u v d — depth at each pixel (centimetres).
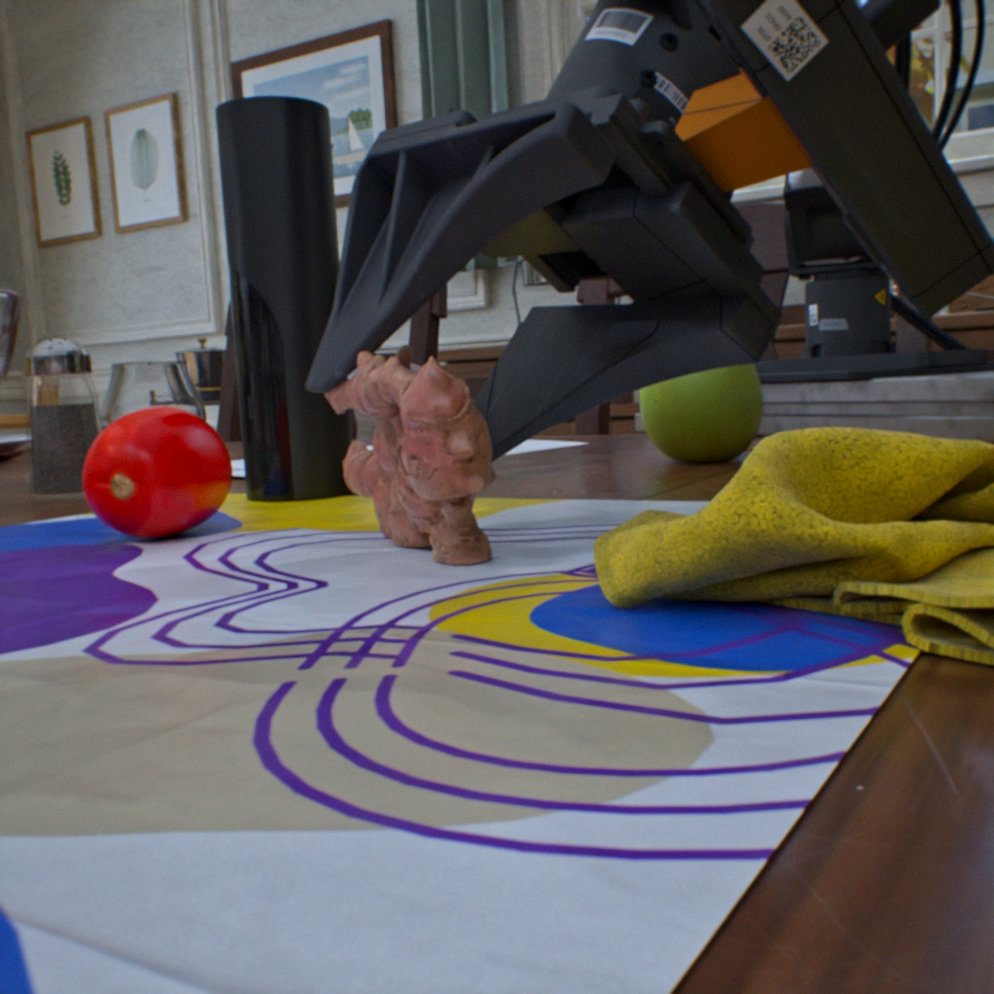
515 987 9.1
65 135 410.9
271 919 10.5
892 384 67.1
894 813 12.4
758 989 9.0
